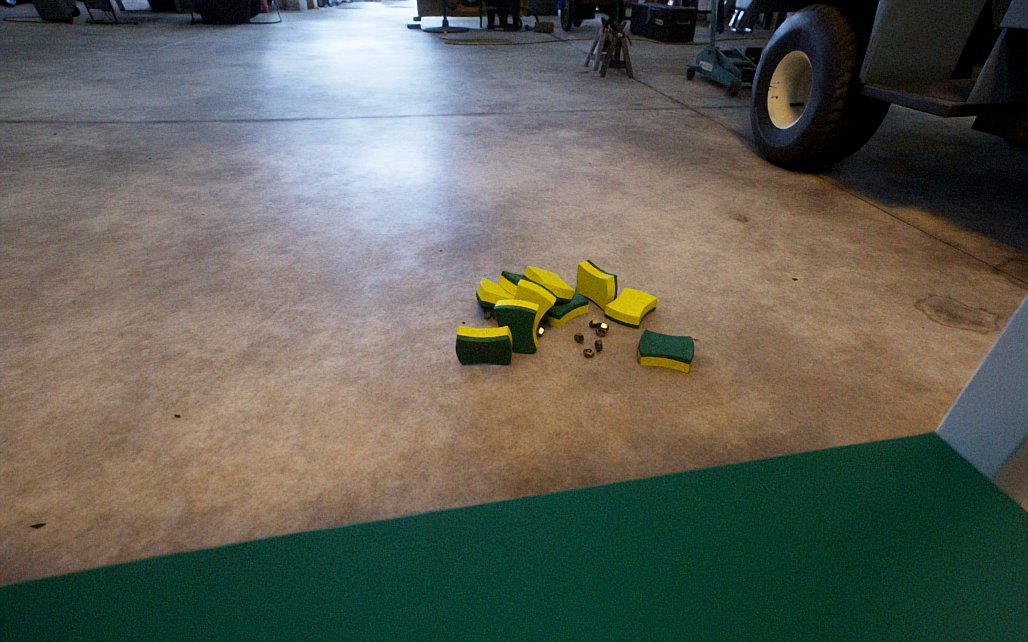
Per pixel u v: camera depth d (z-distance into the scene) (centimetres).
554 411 77.3
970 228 135.1
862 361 88.4
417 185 155.7
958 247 125.7
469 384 82.0
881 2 129.4
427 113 232.4
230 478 66.4
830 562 32.6
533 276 97.0
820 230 133.0
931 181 165.2
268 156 177.4
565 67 346.2
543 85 291.7
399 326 94.8
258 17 617.0
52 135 191.1
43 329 92.5
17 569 56.7
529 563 32.2
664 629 29.1
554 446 71.7
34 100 234.0
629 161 178.1
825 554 33.1
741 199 150.2
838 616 29.9
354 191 151.0
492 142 195.0
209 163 170.1
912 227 135.3
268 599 30.2
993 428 37.7
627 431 74.2
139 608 29.8
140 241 122.0
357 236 126.0
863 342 93.0
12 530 60.4
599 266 115.0
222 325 94.3
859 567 32.4
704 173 168.9
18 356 86.3
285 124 213.1
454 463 69.0
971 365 88.0
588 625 29.2
